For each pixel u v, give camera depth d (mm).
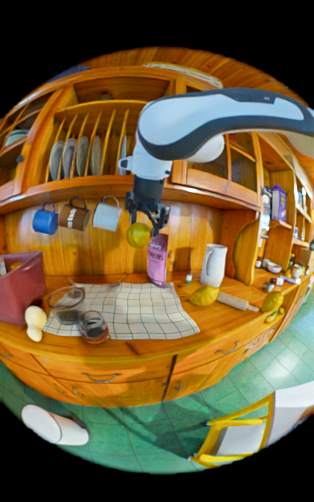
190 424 386
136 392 387
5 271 304
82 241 616
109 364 275
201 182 375
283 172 658
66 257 611
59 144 273
